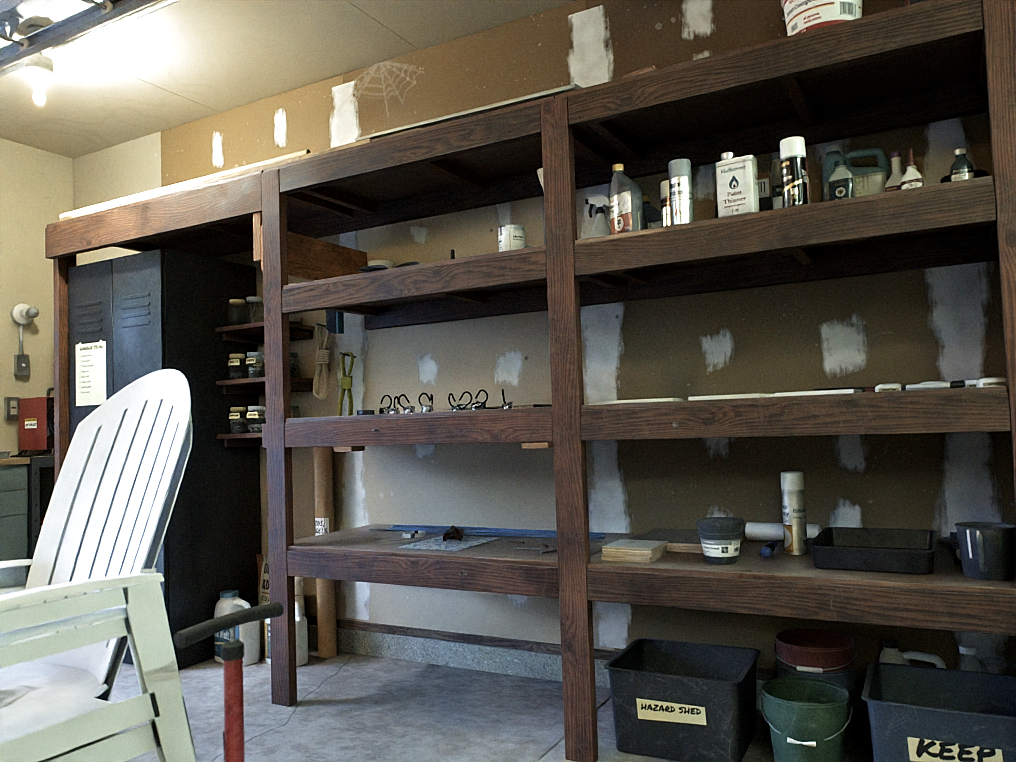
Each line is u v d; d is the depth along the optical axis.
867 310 2.523
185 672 3.284
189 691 3.040
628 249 2.259
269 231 2.941
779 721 2.111
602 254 2.298
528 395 3.101
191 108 3.935
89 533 1.875
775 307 2.660
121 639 1.690
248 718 2.731
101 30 3.111
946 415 1.865
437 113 3.348
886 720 1.999
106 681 1.676
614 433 2.264
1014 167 1.811
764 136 2.652
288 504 2.879
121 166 4.369
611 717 2.623
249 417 3.487
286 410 2.896
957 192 1.867
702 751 2.232
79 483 1.974
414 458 3.355
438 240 3.327
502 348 3.164
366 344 3.496
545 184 2.391
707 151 2.744
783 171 2.122
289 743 2.501
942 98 2.400
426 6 3.055
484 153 2.843
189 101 3.851
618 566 2.253
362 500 3.482
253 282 3.805
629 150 2.753
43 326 4.377
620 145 2.700
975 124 2.393
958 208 1.865
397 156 2.667
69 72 3.501
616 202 2.362
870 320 2.518
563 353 2.347
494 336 3.183
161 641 1.632
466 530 3.077
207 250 3.947
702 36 2.806
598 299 2.925
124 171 4.355
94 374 3.548
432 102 3.362
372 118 3.517
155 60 3.418
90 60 3.397
